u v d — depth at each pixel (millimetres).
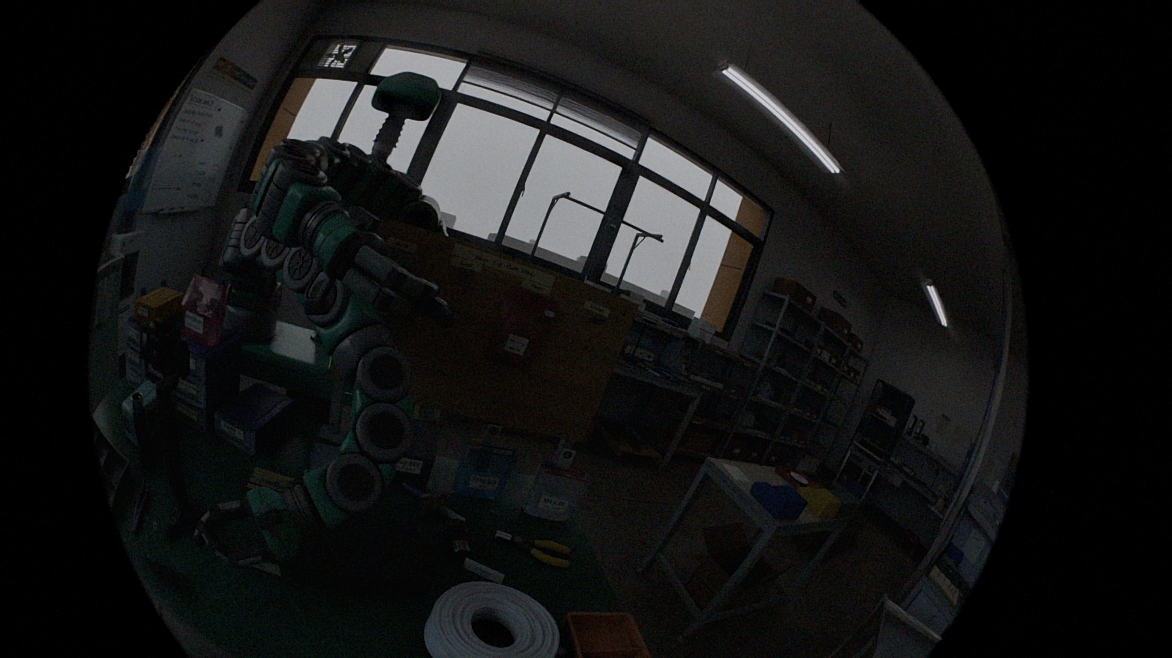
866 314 4353
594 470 2762
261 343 710
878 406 4087
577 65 2482
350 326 450
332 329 449
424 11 1942
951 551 842
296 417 705
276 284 722
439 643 345
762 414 4239
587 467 2770
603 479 2673
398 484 677
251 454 520
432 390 746
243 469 478
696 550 2114
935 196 1502
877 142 1604
